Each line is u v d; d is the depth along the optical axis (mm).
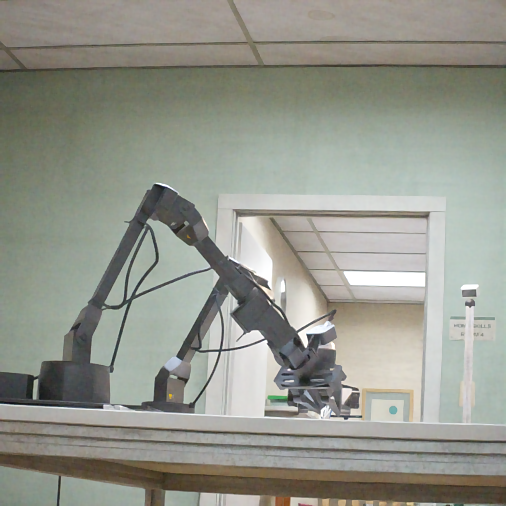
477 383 5855
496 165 6049
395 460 1695
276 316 2444
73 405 2112
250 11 5682
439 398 5858
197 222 2394
